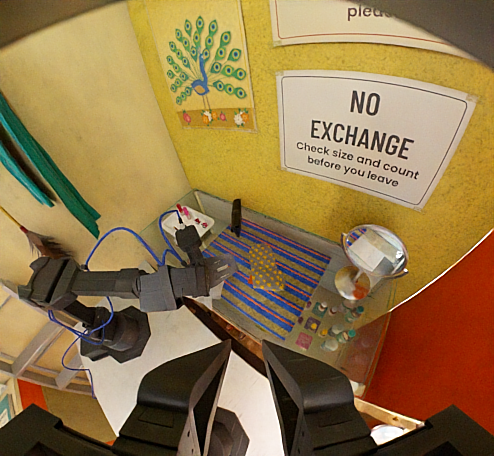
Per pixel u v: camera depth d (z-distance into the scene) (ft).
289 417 0.192
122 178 2.297
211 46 1.268
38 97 1.027
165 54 1.551
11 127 0.793
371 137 1.152
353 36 0.755
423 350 1.166
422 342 1.246
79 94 1.382
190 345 1.569
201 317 3.875
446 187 1.004
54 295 0.639
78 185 1.785
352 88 0.997
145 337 1.603
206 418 0.185
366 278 1.724
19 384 1.062
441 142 0.851
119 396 1.155
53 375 1.692
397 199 1.327
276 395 0.233
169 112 2.288
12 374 0.926
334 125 1.263
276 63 1.159
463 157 0.809
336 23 0.745
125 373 1.333
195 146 2.509
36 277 0.662
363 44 0.770
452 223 1.112
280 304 1.705
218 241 2.379
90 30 1.092
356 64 0.883
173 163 2.973
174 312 1.834
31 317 1.444
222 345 0.316
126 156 2.230
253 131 1.752
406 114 0.897
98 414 1.861
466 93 0.580
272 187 2.196
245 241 2.329
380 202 1.470
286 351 0.281
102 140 1.857
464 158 0.807
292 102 1.320
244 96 1.511
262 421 1.047
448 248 1.251
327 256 2.023
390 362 1.587
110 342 1.349
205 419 0.183
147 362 1.434
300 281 1.854
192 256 1.152
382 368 1.670
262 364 3.055
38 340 1.332
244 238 2.366
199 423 0.175
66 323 1.664
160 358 1.470
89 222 1.726
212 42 1.234
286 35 0.949
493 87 0.459
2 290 1.100
